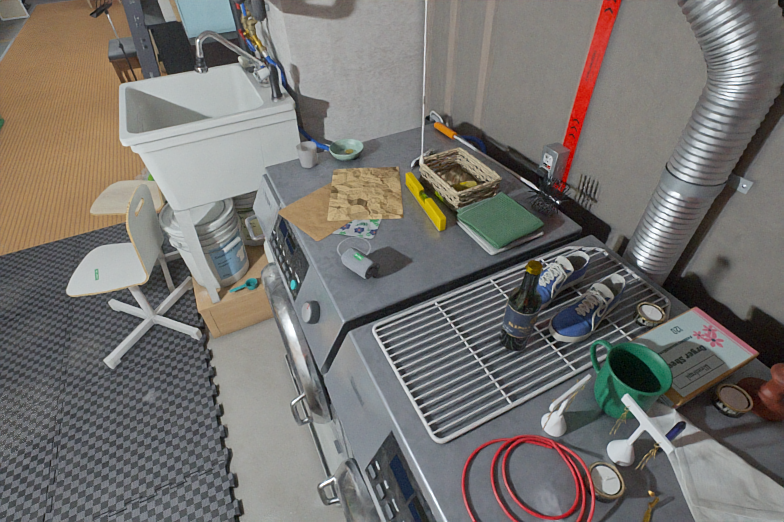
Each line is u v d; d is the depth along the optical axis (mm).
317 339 938
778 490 590
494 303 856
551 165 1168
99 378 1879
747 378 715
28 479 1569
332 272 955
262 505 1496
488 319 840
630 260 960
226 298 1936
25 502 1511
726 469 617
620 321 825
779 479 608
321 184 1223
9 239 2662
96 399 1800
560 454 645
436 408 697
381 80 1685
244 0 1191
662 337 722
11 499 1520
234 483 1538
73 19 6824
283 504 1496
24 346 2020
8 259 2493
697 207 806
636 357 671
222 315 1968
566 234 1024
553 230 1034
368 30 1542
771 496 588
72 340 2036
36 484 1555
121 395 1809
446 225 1063
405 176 1238
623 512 585
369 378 763
